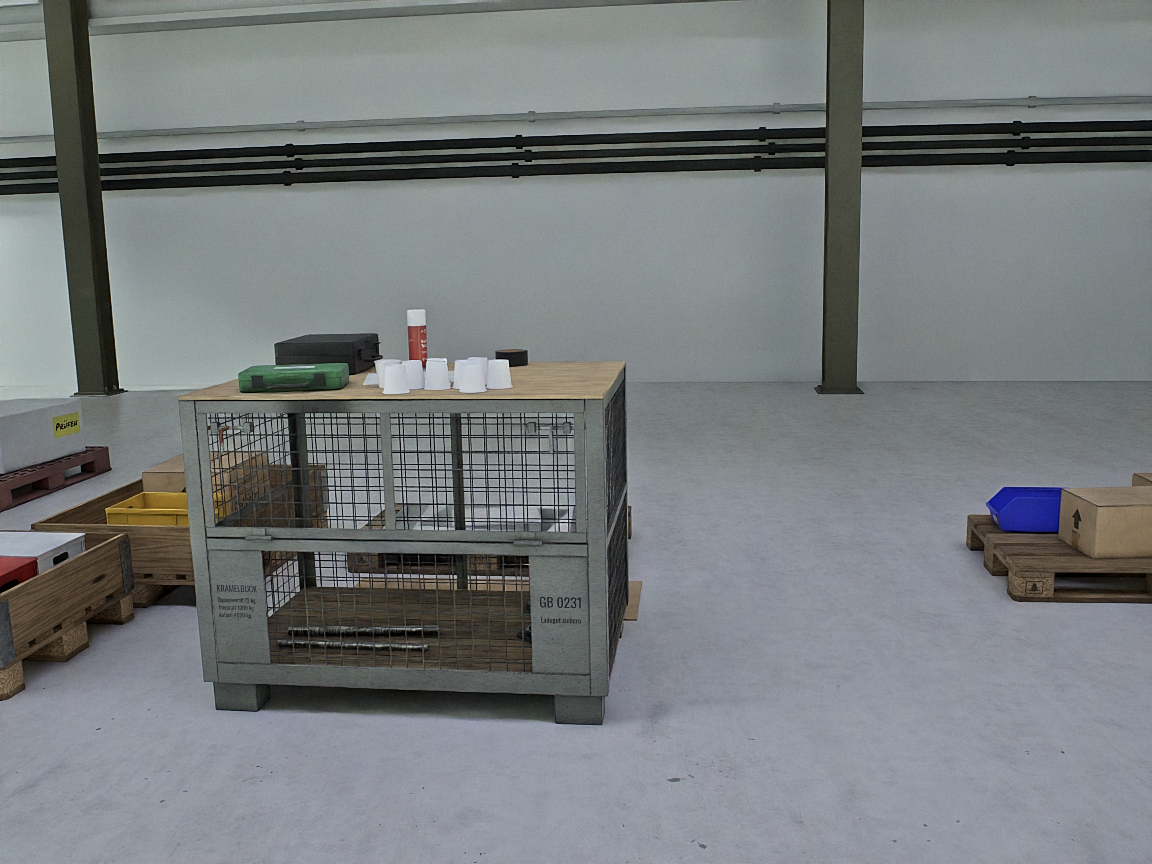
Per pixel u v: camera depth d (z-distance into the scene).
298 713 3.174
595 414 2.879
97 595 3.796
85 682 3.425
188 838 2.491
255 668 3.142
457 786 2.723
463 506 3.836
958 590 4.170
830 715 3.089
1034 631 3.709
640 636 3.757
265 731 3.056
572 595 2.983
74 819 2.578
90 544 4.011
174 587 4.373
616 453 3.426
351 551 3.037
